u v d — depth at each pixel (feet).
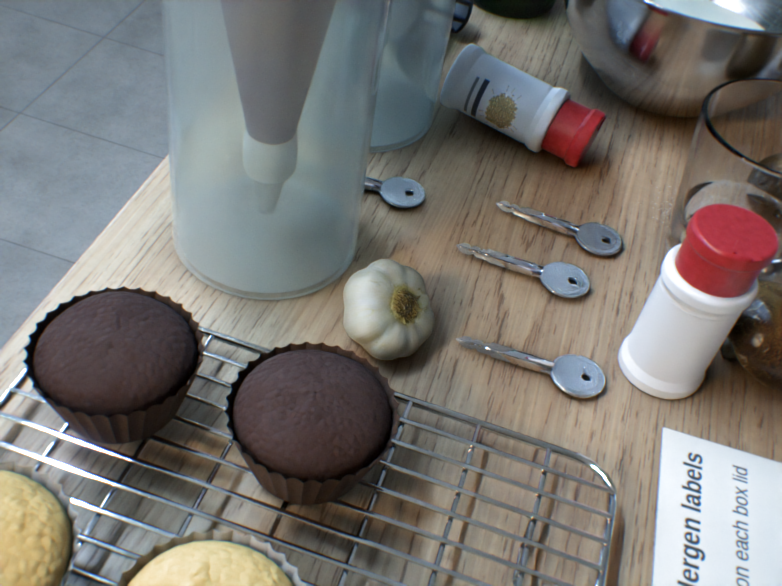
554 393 1.485
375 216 1.727
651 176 1.923
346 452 1.145
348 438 1.152
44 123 5.658
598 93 2.118
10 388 1.291
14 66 6.012
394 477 1.337
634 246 1.762
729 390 1.538
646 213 1.836
